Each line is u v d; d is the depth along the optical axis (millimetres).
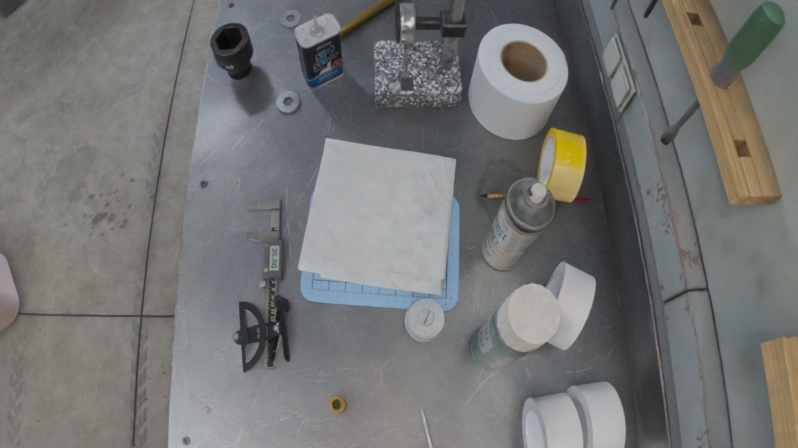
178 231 1689
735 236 481
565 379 690
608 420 570
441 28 716
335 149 793
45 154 1776
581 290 625
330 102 828
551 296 513
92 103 1862
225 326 696
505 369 693
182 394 660
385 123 818
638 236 672
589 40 796
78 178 1744
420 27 719
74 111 1847
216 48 764
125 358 1530
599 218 777
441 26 715
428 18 713
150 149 1795
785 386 324
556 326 503
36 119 1832
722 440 497
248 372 676
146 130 1823
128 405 1479
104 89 1887
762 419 425
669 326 597
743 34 382
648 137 640
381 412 667
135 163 1773
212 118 811
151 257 1652
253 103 823
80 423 1445
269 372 678
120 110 1852
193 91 1889
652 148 631
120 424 1456
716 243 516
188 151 1797
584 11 814
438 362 693
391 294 720
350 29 871
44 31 2002
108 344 1541
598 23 765
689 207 596
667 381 657
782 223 406
